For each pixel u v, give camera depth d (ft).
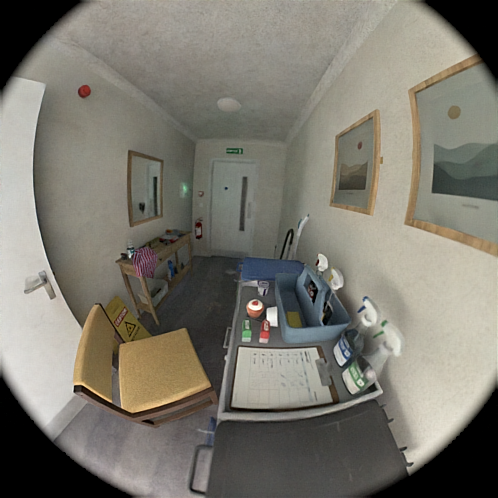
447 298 0.524
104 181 2.696
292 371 1.117
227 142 8.125
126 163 3.357
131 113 2.851
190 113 4.662
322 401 0.758
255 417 0.616
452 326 0.398
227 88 3.230
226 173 8.937
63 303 1.256
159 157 4.988
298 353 1.336
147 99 3.112
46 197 1.189
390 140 1.191
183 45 1.449
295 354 1.326
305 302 1.975
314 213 3.896
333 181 2.722
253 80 2.844
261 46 1.645
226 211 9.631
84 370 0.638
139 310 4.268
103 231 2.888
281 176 8.681
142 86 2.447
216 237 10.152
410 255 1.017
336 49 1.337
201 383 1.725
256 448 0.378
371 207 1.632
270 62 2.112
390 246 1.321
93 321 1.294
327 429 0.457
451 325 0.410
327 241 3.038
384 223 1.444
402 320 0.934
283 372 1.111
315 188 3.866
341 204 2.429
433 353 0.460
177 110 4.285
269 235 9.761
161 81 2.477
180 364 1.987
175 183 6.724
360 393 0.739
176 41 1.298
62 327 1.108
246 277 2.773
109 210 3.043
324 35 1.096
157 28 0.848
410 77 0.556
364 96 1.422
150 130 3.983
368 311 1.007
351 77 1.552
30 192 0.687
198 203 9.270
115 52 0.972
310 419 0.574
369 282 1.604
